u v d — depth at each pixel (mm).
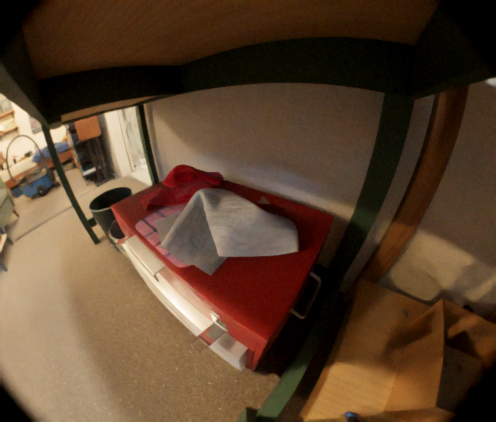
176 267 254
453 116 172
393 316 359
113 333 474
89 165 1746
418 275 394
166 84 489
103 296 598
